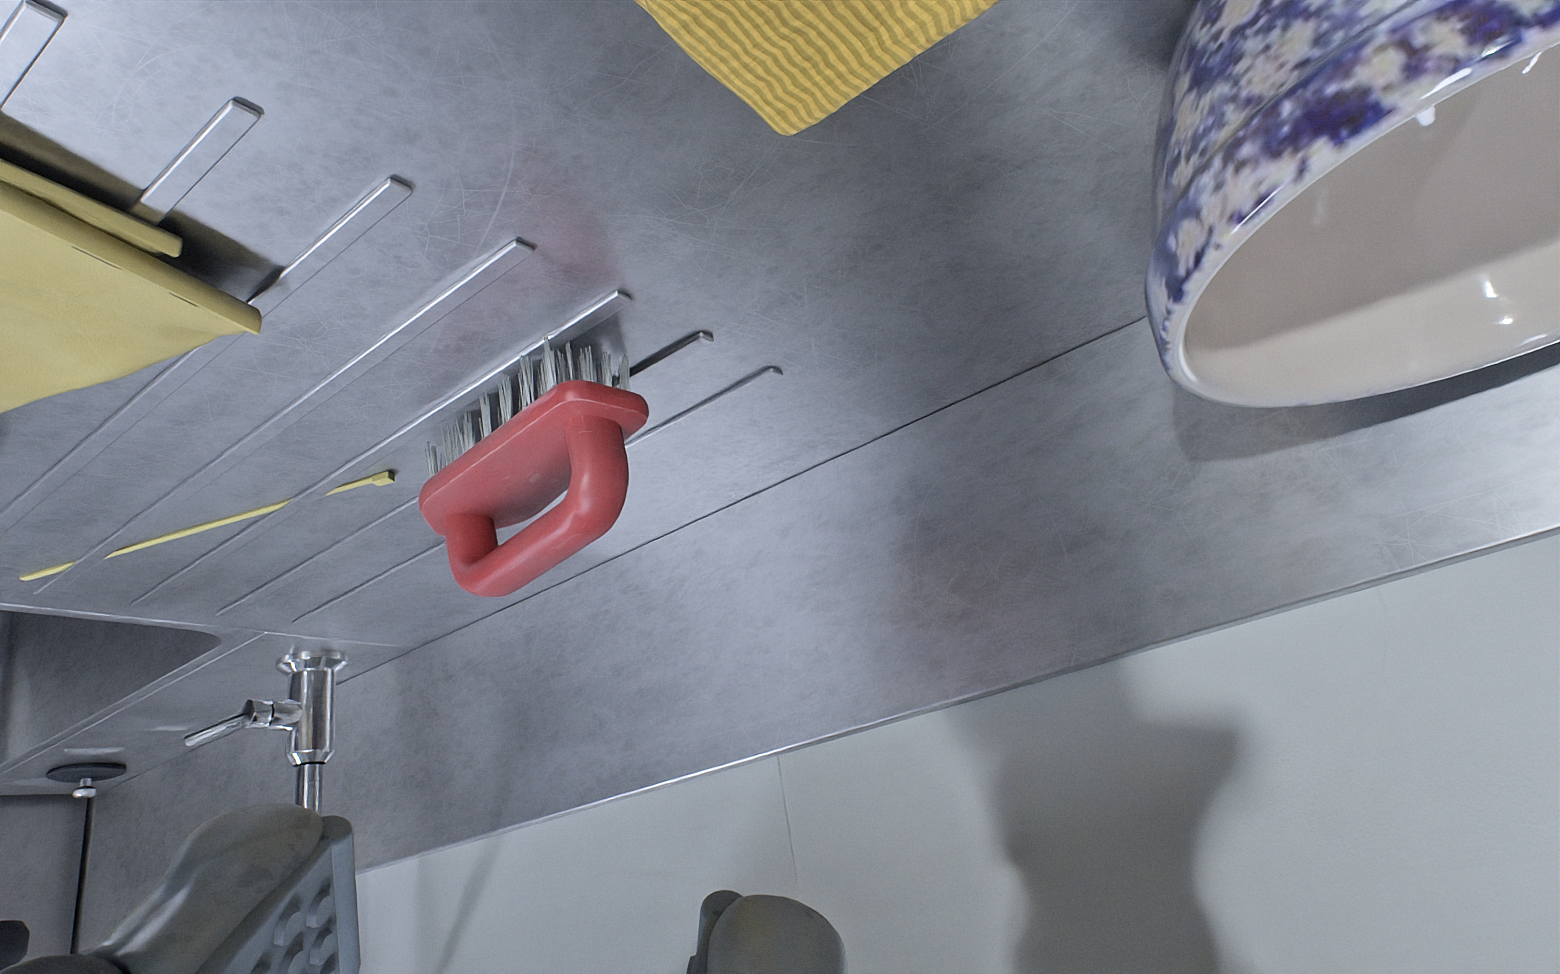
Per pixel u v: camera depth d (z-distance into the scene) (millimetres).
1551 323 367
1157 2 339
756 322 479
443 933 771
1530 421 422
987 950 520
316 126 329
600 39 316
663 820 668
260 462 524
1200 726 484
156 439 487
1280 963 442
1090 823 504
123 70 298
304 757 793
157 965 77
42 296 355
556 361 470
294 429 499
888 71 327
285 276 390
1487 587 429
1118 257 479
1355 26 249
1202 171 280
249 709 780
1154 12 343
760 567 651
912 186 406
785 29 306
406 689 848
